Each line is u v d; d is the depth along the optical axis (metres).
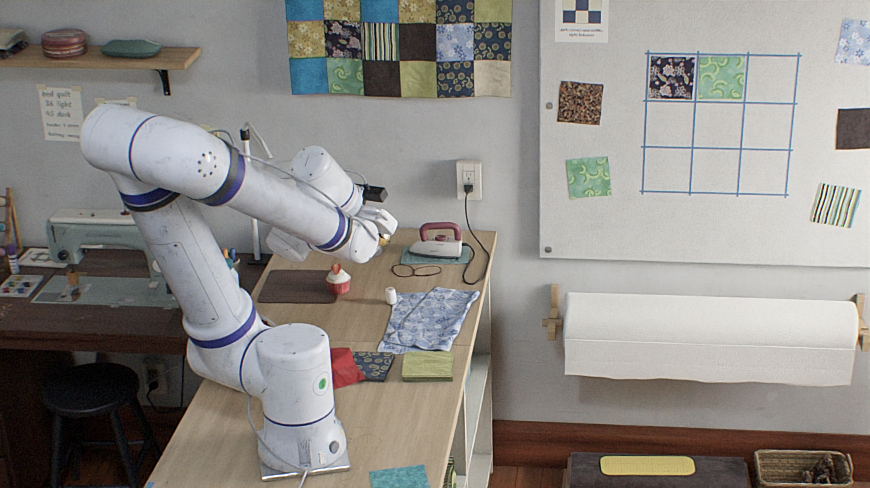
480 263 3.926
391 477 2.971
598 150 3.957
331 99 3.996
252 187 2.673
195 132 2.522
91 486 4.159
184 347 3.817
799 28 3.737
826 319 3.944
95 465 4.551
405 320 3.616
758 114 3.861
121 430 4.099
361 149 4.060
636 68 3.833
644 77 3.843
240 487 2.946
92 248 4.286
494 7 3.791
